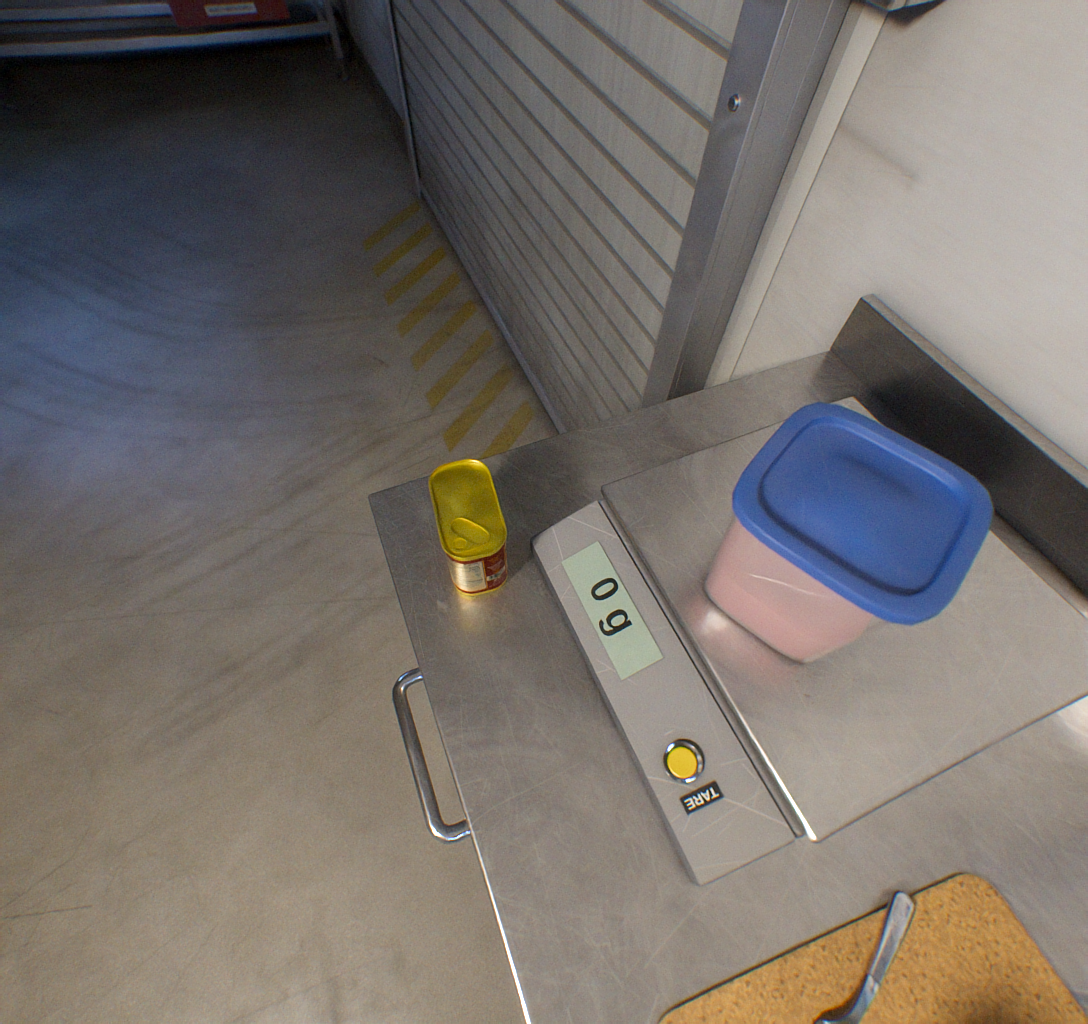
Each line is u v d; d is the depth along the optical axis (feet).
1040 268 1.643
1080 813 1.427
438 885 3.760
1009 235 1.687
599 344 4.241
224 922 3.650
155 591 4.896
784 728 1.319
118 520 5.286
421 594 1.722
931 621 1.471
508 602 1.711
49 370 6.349
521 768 1.458
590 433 2.082
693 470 1.732
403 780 4.105
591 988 1.222
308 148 9.236
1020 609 1.494
